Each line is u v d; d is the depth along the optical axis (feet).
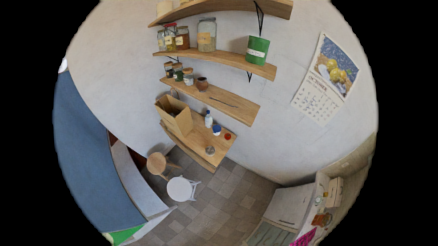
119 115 1.801
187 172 4.113
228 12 0.871
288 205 1.681
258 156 3.073
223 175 4.110
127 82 1.680
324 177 1.173
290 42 0.741
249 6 0.533
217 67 1.837
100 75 0.856
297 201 1.451
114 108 1.581
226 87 2.065
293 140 1.721
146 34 1.346
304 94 1.052
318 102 0.911
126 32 0.851
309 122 1.227
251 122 1.518
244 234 1.840
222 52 1.322
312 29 0.347
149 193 2.547
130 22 0.732
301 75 0.938
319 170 1.392
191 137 2.805
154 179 3.588
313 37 0.425
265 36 0.914
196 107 3.445
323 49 0.409
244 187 3.668
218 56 1.105
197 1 0.522
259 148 2.744
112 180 0.986
